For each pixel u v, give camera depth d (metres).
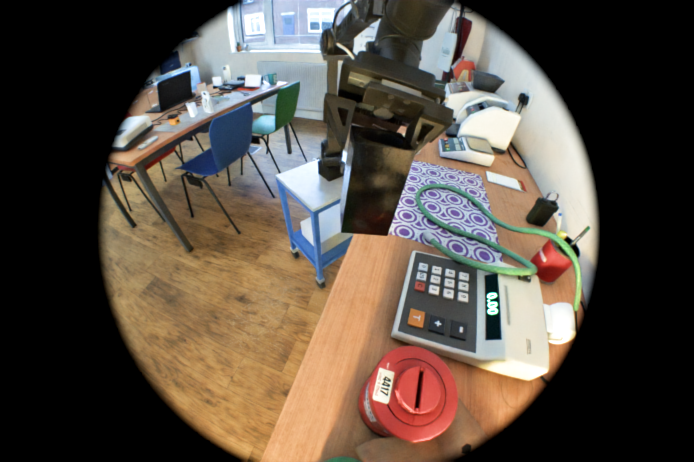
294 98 1.779
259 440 0.774
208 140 2.674
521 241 0.561
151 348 0.975
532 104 0.921
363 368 0.344
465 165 0.840
